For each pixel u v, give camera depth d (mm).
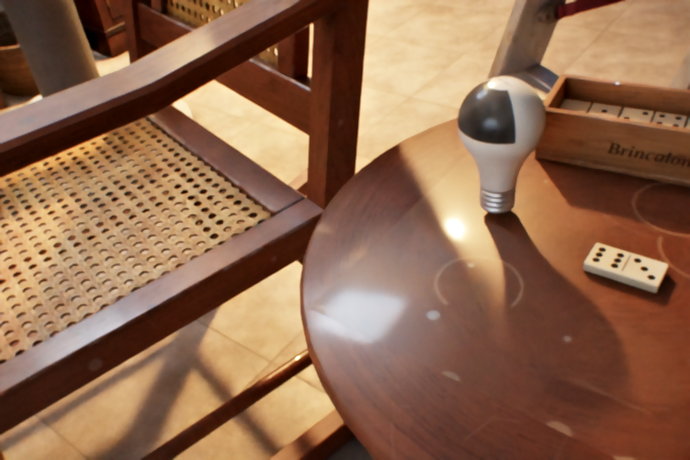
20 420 618
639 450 346
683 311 414
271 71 767
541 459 348
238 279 710
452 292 450
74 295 695
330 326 438
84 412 1118
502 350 407
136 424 1087
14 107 2074
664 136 494
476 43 2051
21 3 1472
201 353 1191
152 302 664
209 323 1247
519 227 494
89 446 1064
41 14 1493
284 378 853
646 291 430
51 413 1125
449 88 1848
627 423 359
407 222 513
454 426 369
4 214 829
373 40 2157
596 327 412
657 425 356
